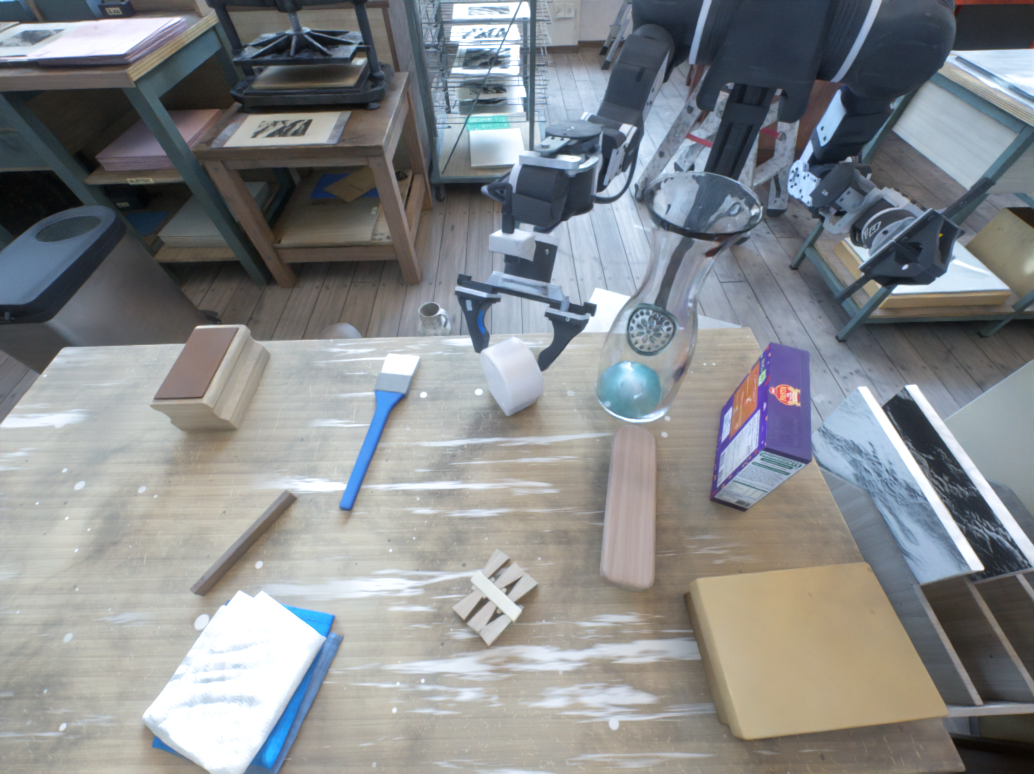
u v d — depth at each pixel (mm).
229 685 347
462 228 2298
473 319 499
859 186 582
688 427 506
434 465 479
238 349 515
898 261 484
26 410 529
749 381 443
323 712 347
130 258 1345
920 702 304
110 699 353
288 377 557
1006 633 641
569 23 3845
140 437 504
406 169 2227
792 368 395
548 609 391
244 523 441
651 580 365
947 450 645
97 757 330
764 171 2069
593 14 3903
